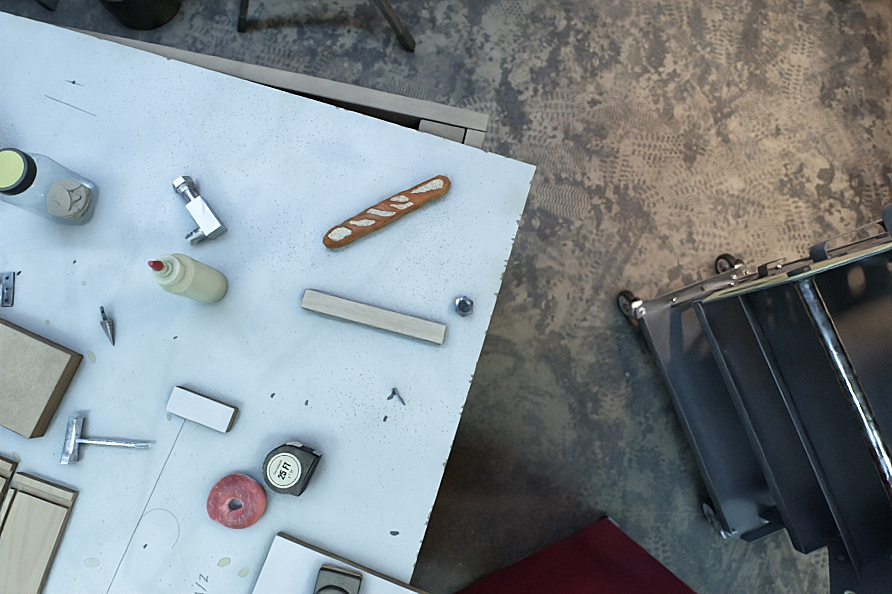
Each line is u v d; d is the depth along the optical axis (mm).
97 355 859
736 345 1249
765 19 1790
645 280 1638
